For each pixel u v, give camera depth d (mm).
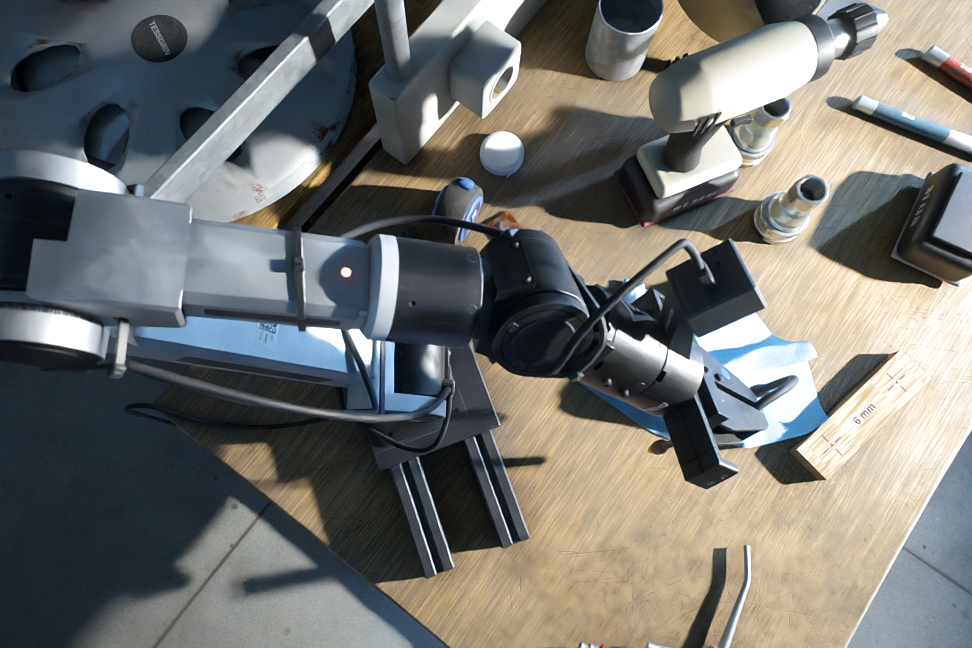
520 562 684
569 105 817
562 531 692
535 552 687
